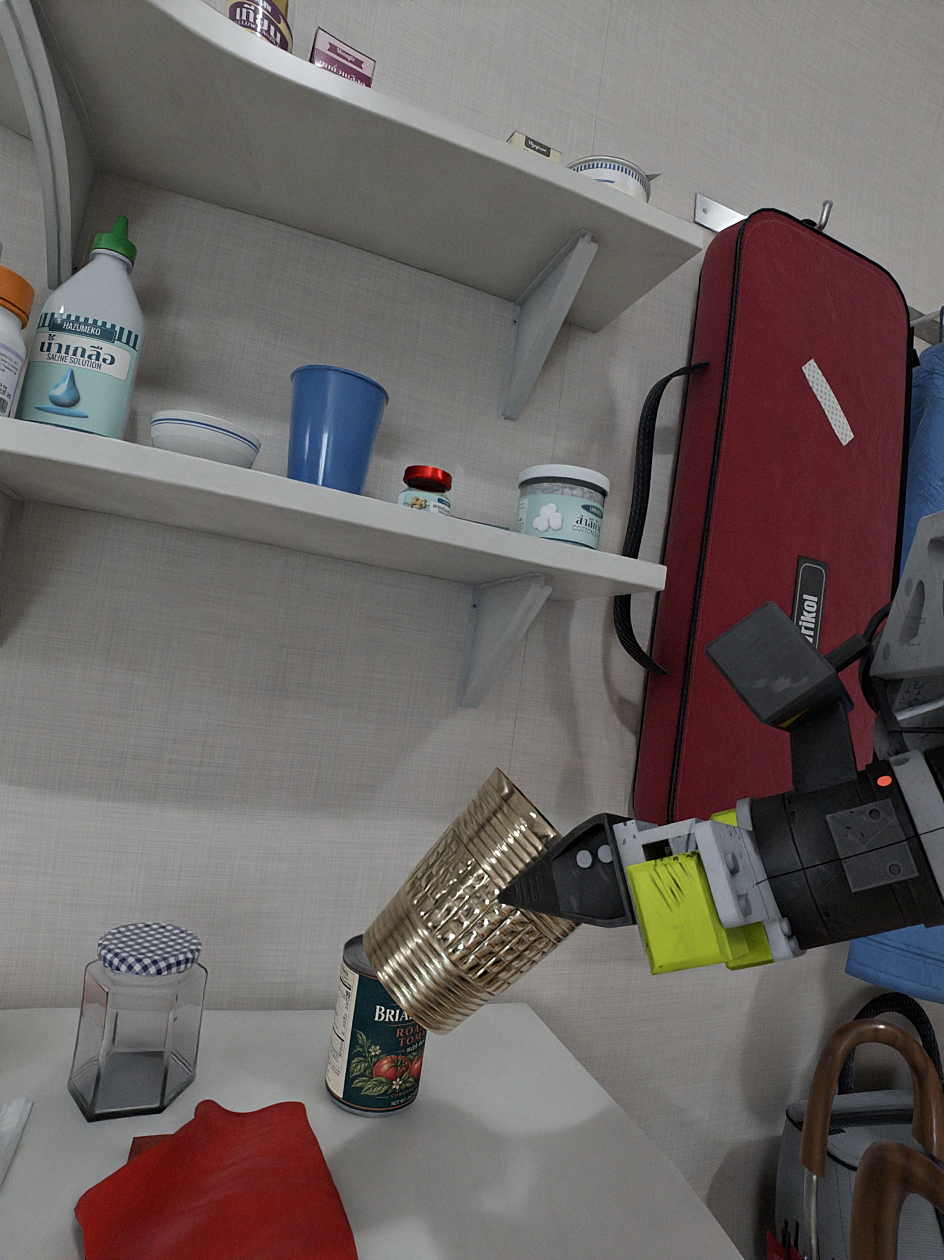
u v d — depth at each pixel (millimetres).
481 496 647
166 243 548
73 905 513
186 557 550
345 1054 435
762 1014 758
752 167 788
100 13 409
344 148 480
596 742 686
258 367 575
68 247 486
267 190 538
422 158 482
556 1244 346
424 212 545
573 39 700
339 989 453
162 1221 328
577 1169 402
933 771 215
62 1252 324
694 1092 722
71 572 520
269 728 570
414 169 495
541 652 666
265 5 496
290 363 584
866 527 707
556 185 492
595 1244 350
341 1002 446
